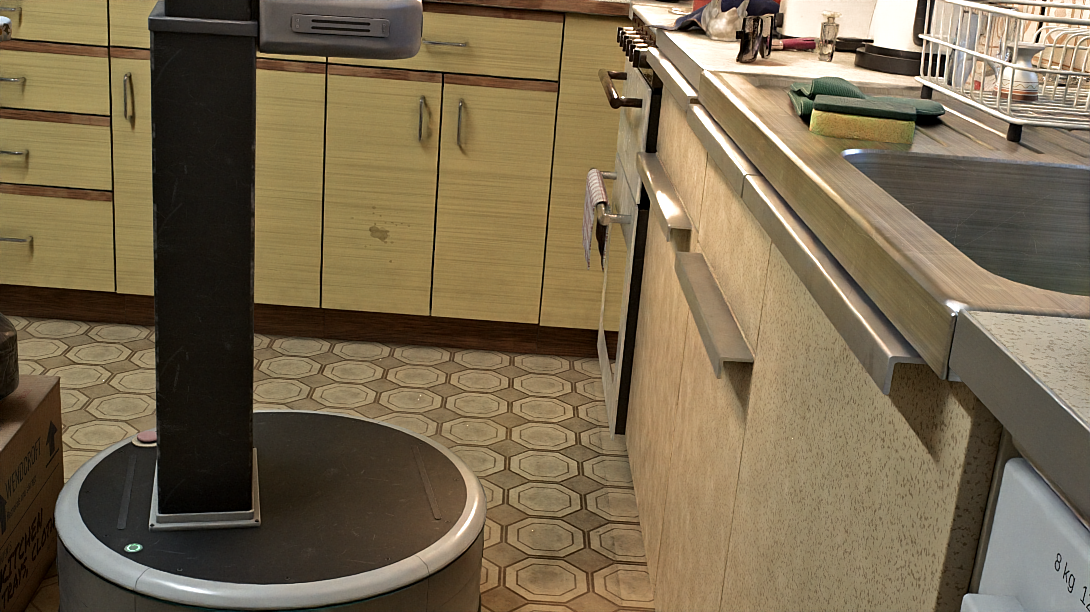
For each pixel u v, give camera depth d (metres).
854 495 0.855
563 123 2.909
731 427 1.318
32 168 2.933
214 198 1.513
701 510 1.465
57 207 2.962
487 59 2.863
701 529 1.456
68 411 2.594
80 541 1.588
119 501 1.690
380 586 1.554
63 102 2.886
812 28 1.958
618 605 2.037
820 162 1.013
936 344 0.654
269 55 2.856
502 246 3.000
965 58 1.354
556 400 2.869
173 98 1.465
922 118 1.331
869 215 0.827
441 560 1.627
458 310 3.049
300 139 2.916
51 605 1.905
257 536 1.629
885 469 0.792
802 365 1.029
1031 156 1.129
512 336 3.143
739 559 1.226
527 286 3.031
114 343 2.991
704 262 1.564
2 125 2.901
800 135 1.139
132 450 1.843
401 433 1.979
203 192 1.508
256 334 3.131
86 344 2.970
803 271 0.908
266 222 2.977
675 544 1.647
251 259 1.548
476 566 1.745
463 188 2.955
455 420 2.711
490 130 2.913
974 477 0.665
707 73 1.544
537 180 2.950
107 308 3.113
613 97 2.264
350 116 2.901
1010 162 1.103
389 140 2.919
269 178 2.944
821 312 0.980
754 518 1.171
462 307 3.046
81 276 3.015
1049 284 1.129
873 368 0.721
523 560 2.152
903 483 0.756
